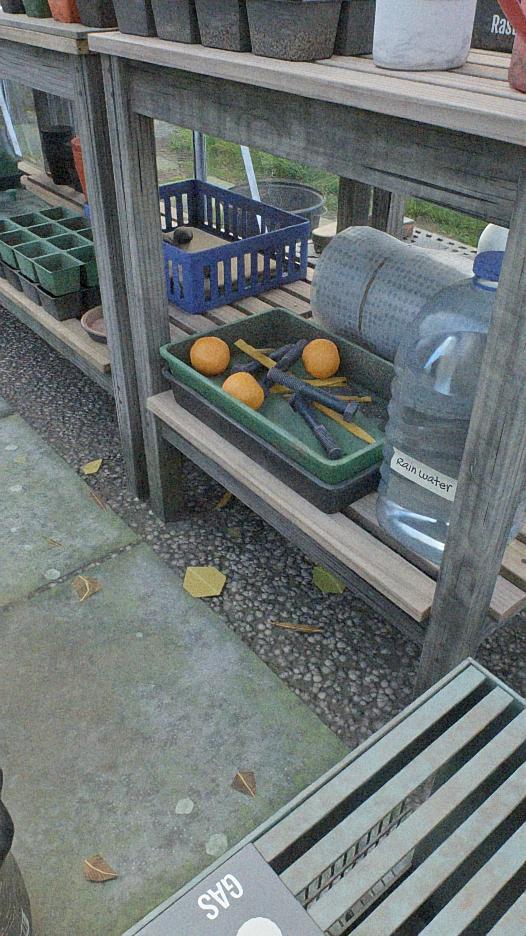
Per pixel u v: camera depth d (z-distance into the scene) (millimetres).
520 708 492
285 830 419
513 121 482
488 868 402
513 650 1061
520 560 834
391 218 1286
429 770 450
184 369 1012
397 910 384
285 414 1009
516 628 1095
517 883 574
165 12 776
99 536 1251
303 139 675
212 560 1209
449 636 765
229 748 927
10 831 613
